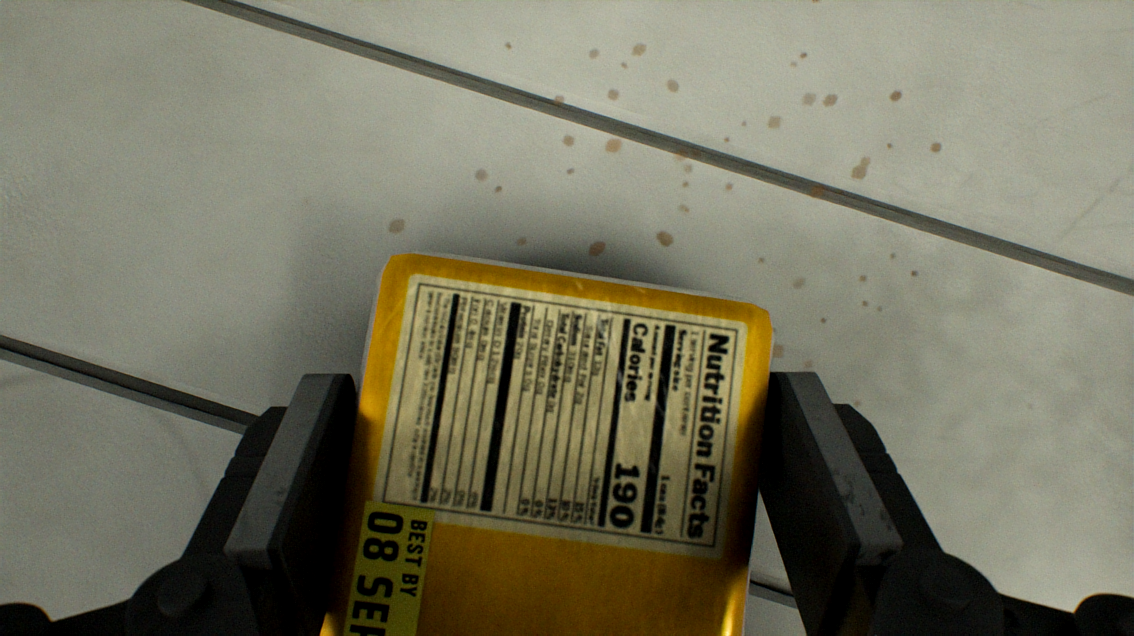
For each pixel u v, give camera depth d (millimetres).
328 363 133
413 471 106
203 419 132
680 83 143
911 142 143
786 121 143
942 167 143
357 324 134
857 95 144
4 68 139
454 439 107
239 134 138
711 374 110
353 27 142
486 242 137
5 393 130
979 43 147
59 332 132
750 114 143
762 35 145
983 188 143
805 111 143
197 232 136
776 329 137
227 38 141
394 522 104
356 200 138
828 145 143
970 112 145
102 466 129
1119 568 133
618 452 108
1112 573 133
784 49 145
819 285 139
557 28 144
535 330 109
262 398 132
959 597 78
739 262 139
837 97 144
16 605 78
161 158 137
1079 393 138
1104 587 133
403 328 108
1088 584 133
